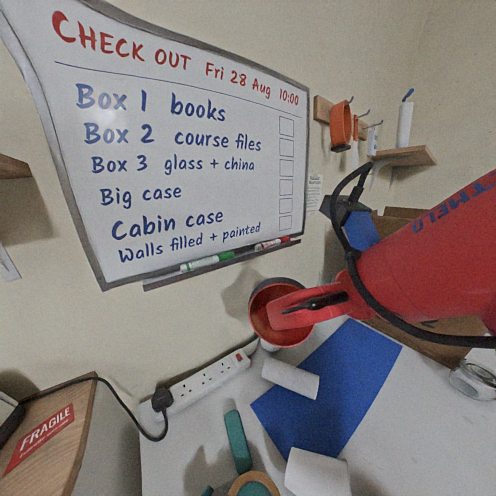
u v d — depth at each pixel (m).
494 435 0.264
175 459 0.279
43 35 0.161
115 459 0.260
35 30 0.158
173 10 0.222
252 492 0.211
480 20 0.643
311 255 0.673
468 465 0.236
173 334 0.417
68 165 0.213
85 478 0.191
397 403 0.330
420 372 0.385
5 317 0.218
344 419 0.321
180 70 0.251
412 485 0.220
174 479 0.250
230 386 0.429
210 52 0.264
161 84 0.244
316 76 0.428
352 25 0.446
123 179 0.260
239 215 0.409
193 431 0.330
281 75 0.352
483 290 0.064
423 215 0.097
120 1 0.190
